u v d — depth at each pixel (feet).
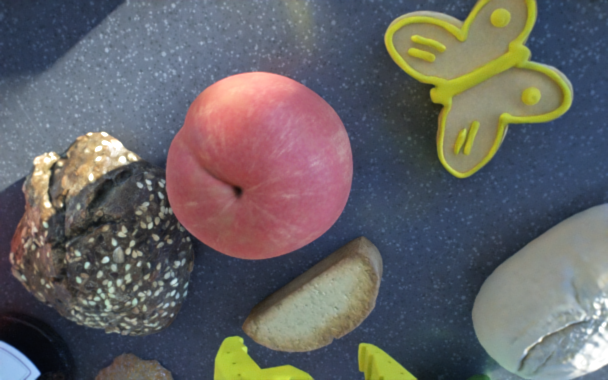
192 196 0.724
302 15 0.852
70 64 0.951
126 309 0.965
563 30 0.792
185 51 0.905
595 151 0.841
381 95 0.871
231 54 0.893
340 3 0.835
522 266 0.836
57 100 0.979
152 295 0.964
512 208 0.894
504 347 0.845
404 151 0.895
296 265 1.003
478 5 0.767
